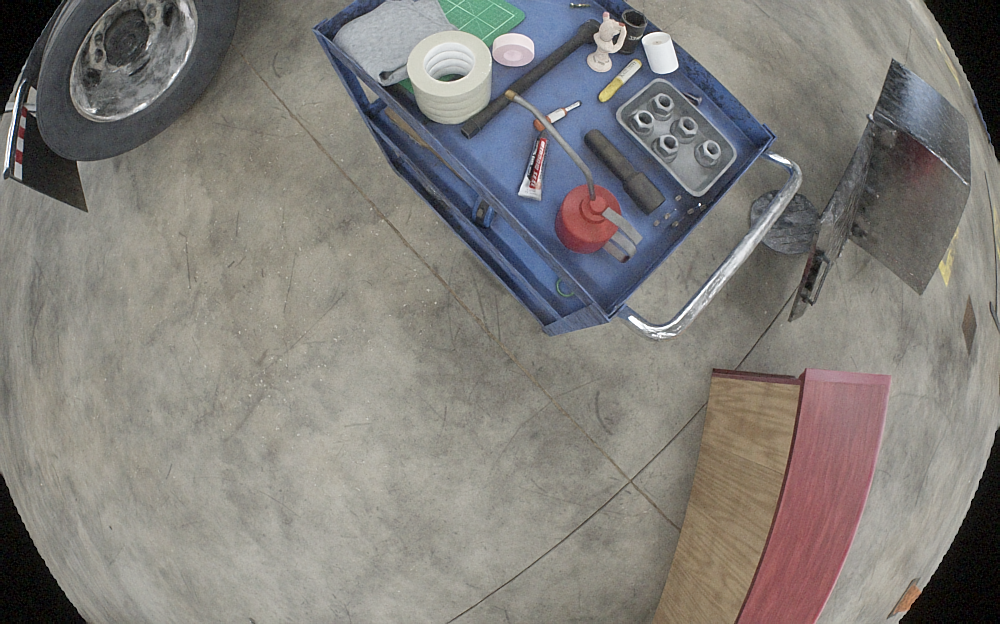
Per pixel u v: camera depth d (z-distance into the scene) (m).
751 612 0.840
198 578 1.387
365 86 1.617
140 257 1.555
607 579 1.393
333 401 1.482
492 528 1.426
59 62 0.665
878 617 1.229
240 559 1.406
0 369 1.497
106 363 1.503
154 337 1.514
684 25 1.645
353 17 0.734
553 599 1.387
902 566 1.286
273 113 1.613
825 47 1.650
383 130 1.086
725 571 1.021
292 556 1.412
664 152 0.686
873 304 1.491
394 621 1.379
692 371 1.478
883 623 1.197
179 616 1.349
